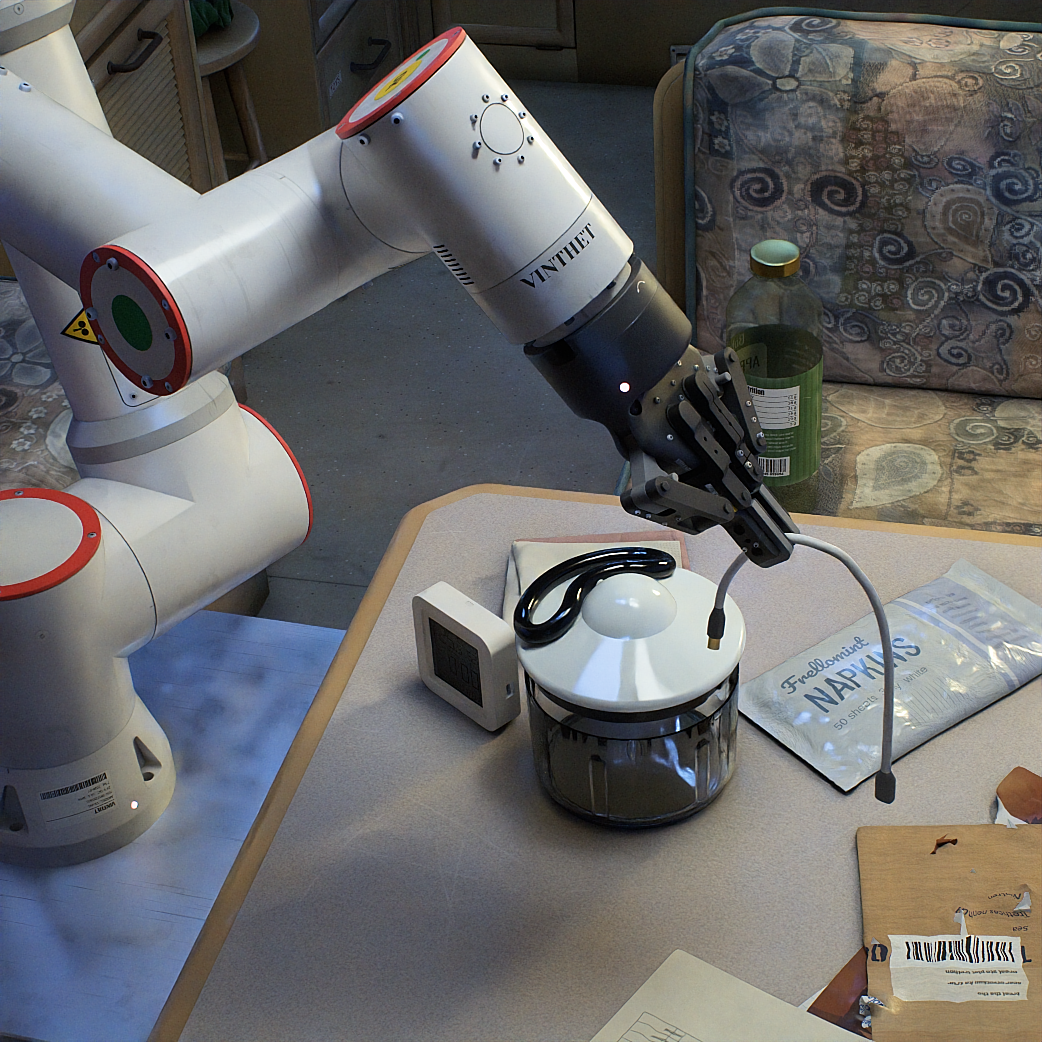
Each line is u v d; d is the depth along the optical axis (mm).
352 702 1527
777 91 2114
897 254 2183
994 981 1289
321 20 3445
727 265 2240
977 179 2112
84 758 1470
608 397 1124
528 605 1402
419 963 1332
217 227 1105
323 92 3470
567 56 3887
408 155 1073
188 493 1480
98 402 1469
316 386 3166
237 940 1355
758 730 1481
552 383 1140
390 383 3161
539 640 1376
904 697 1476
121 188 1125
